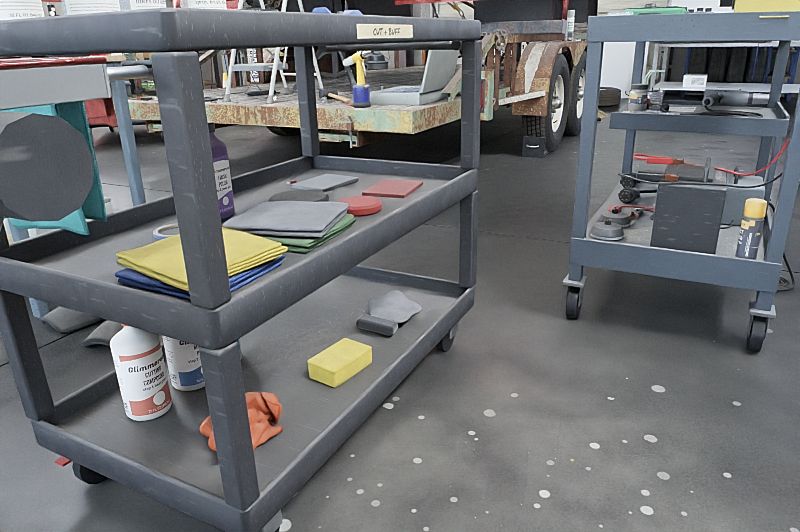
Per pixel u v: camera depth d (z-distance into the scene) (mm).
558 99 4372
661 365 1572
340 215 1180
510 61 3952
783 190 1447
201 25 663
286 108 3116
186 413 1177
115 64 2040
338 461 1244
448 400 1445
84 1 936
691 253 1594
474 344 1705
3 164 291
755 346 1592
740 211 1880
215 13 678
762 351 1627
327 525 1079
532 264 2289
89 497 1156
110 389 1249
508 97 3854
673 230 1651
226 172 1267
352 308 1621
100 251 1100
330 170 1734
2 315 1009
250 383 1276
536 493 1143
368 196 1350
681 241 1651
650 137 5023
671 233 1656
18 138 296
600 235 1789
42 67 335
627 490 1143
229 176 1280
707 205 1589
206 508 911
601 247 1702
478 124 1484
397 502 1130
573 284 1764
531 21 4188
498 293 2039
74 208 329
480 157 4336
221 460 848
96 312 870
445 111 3116
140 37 649
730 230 1865
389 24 1026
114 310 847
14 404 1464
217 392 799
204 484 985
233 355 795
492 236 2620
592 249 1717
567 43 4274
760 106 2234
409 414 1395
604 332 1755
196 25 657
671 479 1168
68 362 1656
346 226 1180
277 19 773
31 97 332
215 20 680
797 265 2218
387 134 3247
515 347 1683
